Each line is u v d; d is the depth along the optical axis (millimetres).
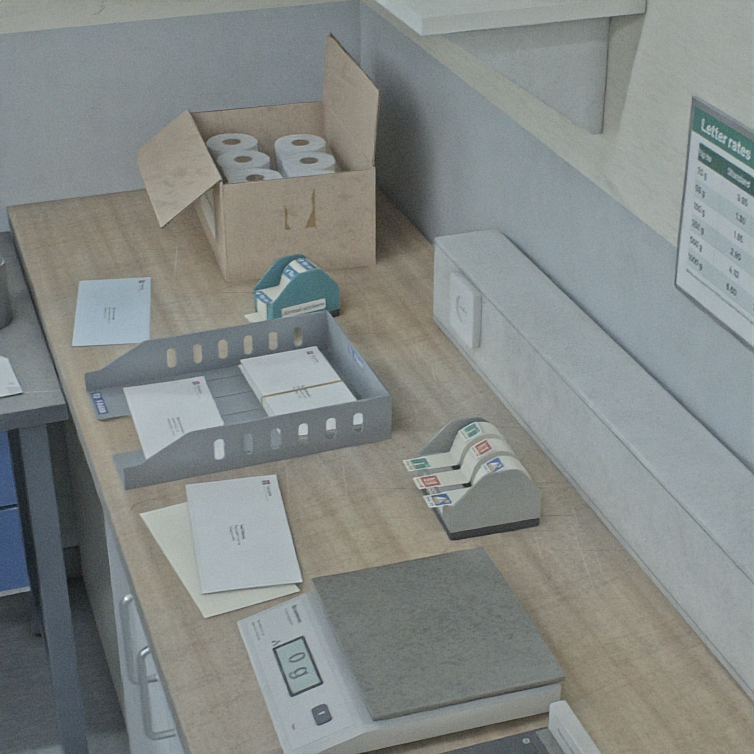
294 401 1958
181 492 1809
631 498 1663
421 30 1601
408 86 2474
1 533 2163
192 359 2052
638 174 1762
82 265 2381
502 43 1729
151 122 2617
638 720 1455
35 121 2548
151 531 1735
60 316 2224
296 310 2177
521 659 1453
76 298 2277
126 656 1827
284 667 1483
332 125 2531
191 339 2037
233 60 2614
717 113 1560
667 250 1725
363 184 2307
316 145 2494
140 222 2532
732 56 1527
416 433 1927
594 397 1736
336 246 2345
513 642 1476
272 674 1480
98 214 2563
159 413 1963
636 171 1765
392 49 2520
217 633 1574
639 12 1676
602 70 1789
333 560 1687
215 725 1451
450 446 1807
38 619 2590
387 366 2085
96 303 2258
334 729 1397
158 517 1759
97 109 2574
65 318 2218
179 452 1814
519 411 1939
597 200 1876
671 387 1770
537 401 1876
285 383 2000
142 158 2493
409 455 1881
